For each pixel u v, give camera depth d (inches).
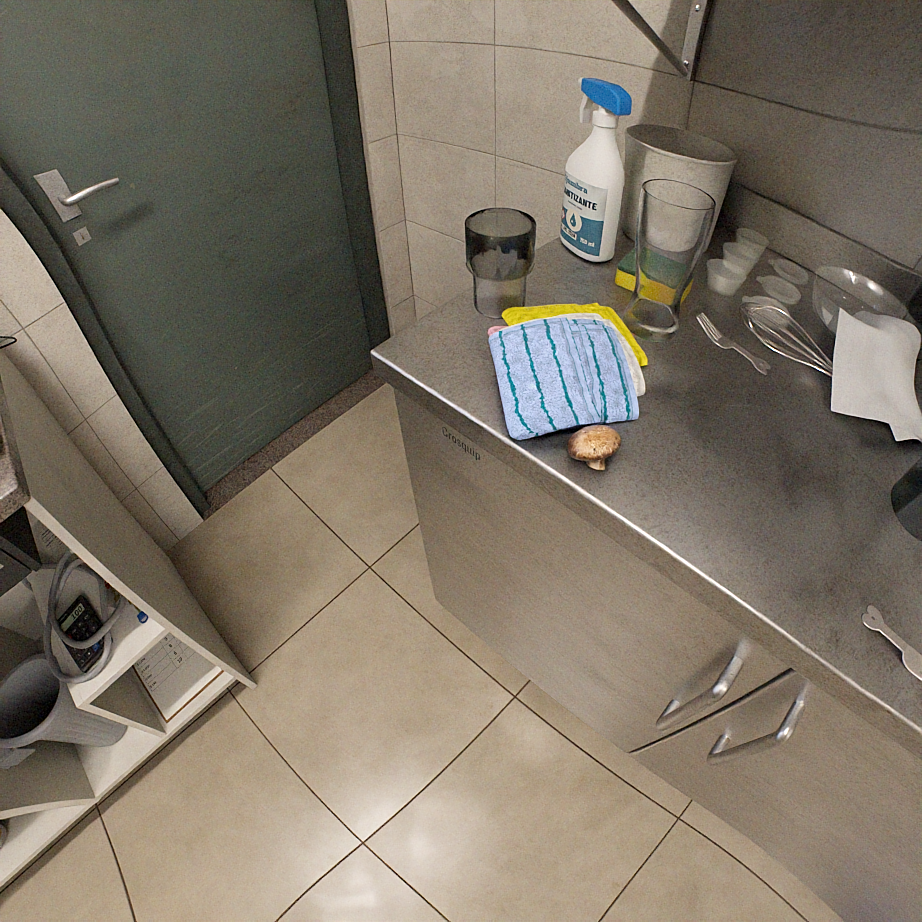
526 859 35.67
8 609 38.33
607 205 24.24
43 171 27.90
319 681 46.56
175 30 28.98
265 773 40.35
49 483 23.46
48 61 25.63
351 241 57.27
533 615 30.82
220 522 57.96
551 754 41.97
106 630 29.72
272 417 63.20
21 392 28.17
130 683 38.94
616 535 17.98
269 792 39.17
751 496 17.57
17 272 27.64
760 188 27.84
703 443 19.17
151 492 49.42
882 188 22.08
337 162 48.75
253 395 58.83
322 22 35.77
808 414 20.10
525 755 42.03
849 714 14.55
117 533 34.89
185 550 55.52
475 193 47.00
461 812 38.76
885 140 20.78
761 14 21.09
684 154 27.75
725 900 31.89
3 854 31.33
